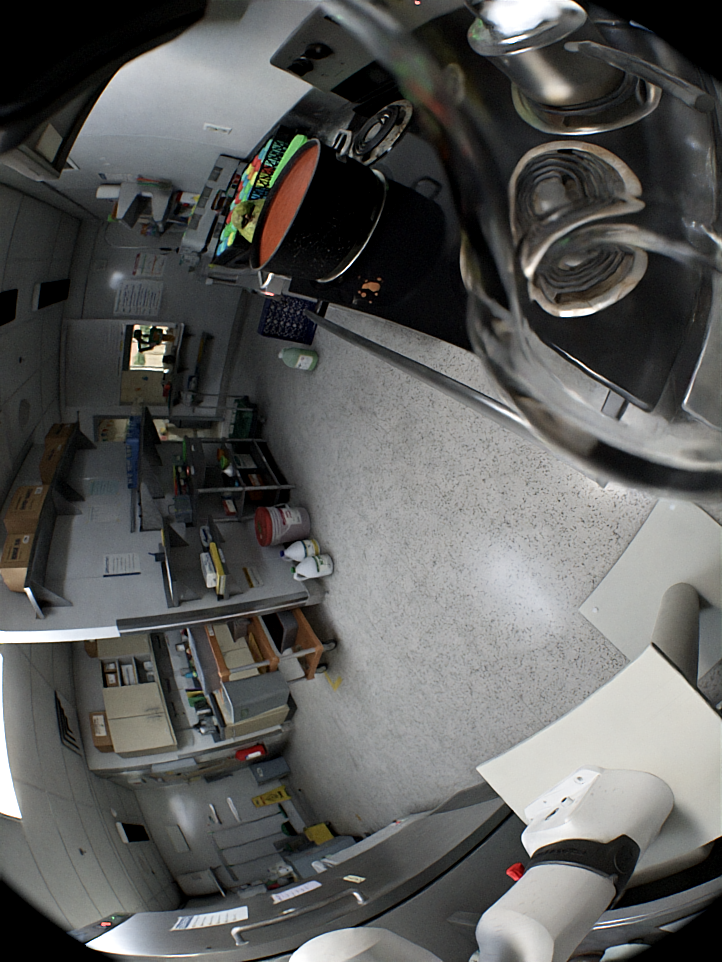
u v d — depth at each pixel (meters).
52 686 1.817
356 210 0.370
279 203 0.444
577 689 0.950
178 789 3.141
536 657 1.109
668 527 0.737
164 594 1.819
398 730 1.789
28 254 1.174
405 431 1.682
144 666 3.015
